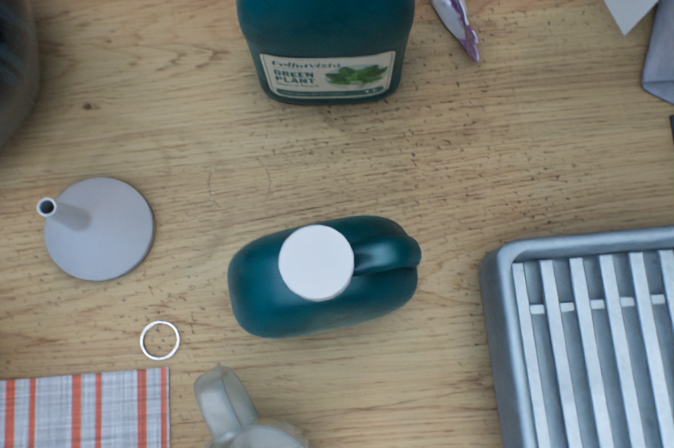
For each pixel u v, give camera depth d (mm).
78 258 546
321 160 589
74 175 587
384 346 562
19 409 553
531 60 603
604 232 504
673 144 590
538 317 558
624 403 530
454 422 552
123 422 551
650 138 591
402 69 602
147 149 591
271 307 388
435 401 555
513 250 499
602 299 549
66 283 572
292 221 580
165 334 565
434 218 580
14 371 560
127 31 608
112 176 587
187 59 604
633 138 591
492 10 611
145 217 566
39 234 579
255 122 594
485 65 602
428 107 596
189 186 585
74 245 537
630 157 588
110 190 560
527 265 564
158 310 568
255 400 556
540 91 598
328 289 343
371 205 582
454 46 605
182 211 582
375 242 377
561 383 532
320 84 542
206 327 565
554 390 548
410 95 598
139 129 594
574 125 593
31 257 576
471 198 583
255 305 395
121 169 588
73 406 553
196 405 555
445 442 550
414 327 565
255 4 438
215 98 598
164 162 589
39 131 593
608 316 542
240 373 559
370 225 402
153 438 549
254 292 393
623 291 561
